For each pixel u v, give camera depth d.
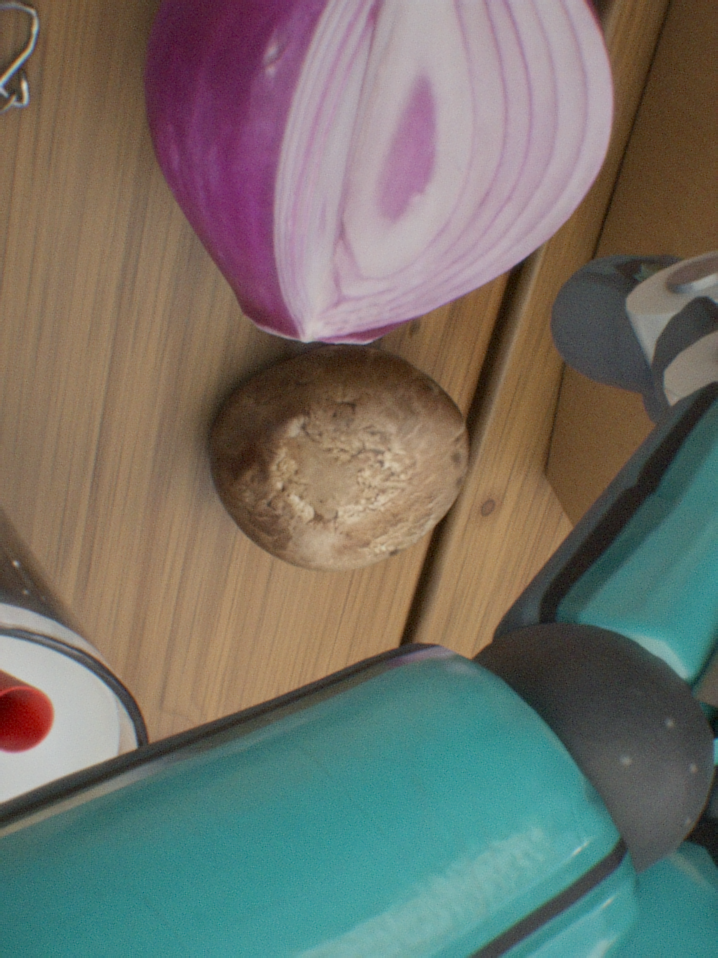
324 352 0.313
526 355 0.349
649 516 0.065
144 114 0.282
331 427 0.304
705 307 0.081
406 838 0.051
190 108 0.233
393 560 0.369
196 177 0.239
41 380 0.305
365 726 0.053
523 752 0.052
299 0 0.222
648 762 0.055
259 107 0.224
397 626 0.382
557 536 0.386
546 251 0.335
